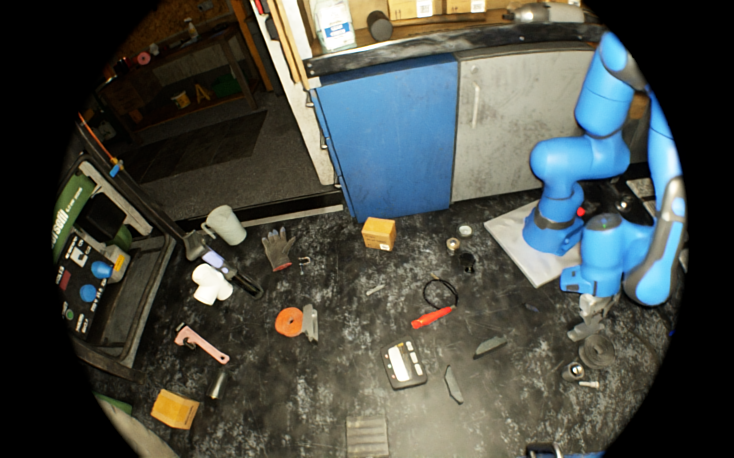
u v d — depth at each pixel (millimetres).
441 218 1060
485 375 713
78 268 750
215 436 717
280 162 2456
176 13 2701
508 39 606
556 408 629
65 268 695
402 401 711
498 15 719
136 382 817
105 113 3114
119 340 905
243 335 902
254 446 691
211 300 925
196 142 3040
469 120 786
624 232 490
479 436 629
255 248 1130
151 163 2982
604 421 578
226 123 3183
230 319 947
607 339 697
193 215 2226
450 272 916
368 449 578
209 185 2453
